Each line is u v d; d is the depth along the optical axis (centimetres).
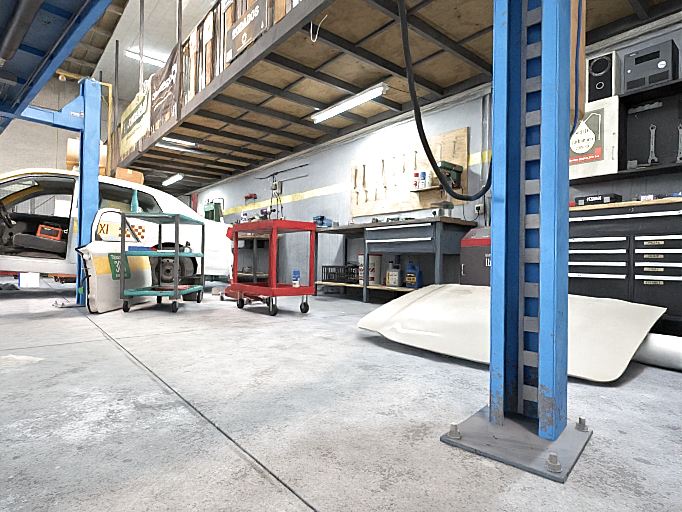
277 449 96.7
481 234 358.4
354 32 331.4
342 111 499.5
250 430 107.2
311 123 543.3
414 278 418.4
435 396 136.6
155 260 495.7
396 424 112.6
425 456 94.2
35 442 98.4
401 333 210.4
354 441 101.6
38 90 290.4
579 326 185.2
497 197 111.6
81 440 99.9
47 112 357.6
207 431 106.2
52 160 1097.4
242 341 224.0
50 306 370.0
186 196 1092.7
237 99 472.9
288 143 648.3
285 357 188.5
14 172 433.5
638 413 123.7
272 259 321.5
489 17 308.5
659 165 271.4
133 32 805.5
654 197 260.5
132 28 790.2
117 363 173.4
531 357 112.8
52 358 180.3
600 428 111.9
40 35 241.5
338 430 108.0
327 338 236.3
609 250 269.6
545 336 102.6
